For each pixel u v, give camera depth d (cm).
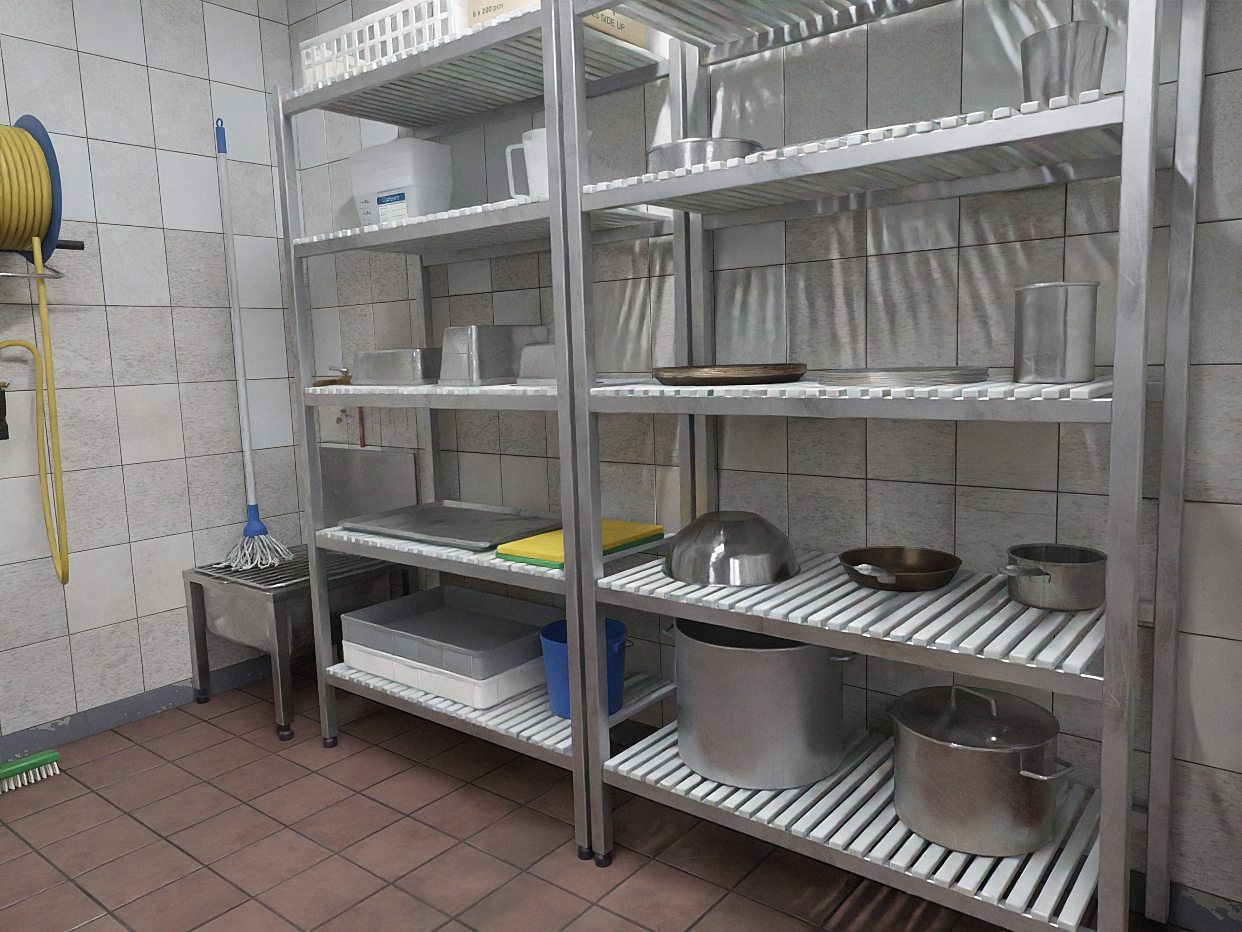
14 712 265.7
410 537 237.6
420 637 238.5
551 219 187.7
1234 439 160.6
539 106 246.0
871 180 178.0
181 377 298.4
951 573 174.6
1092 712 180.6
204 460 305.8
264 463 322.8
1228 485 162.0
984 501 188.9
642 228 229.1
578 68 180.3
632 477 247.5
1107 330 171.0
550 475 267.1
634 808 225.8
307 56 242.1
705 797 182.4
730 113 215.7
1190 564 167.0
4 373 259.4
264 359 320.9
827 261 204.5
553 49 182.1
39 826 228.3
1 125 233.2
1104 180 168.5
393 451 313.2
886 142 142.6
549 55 182.9
